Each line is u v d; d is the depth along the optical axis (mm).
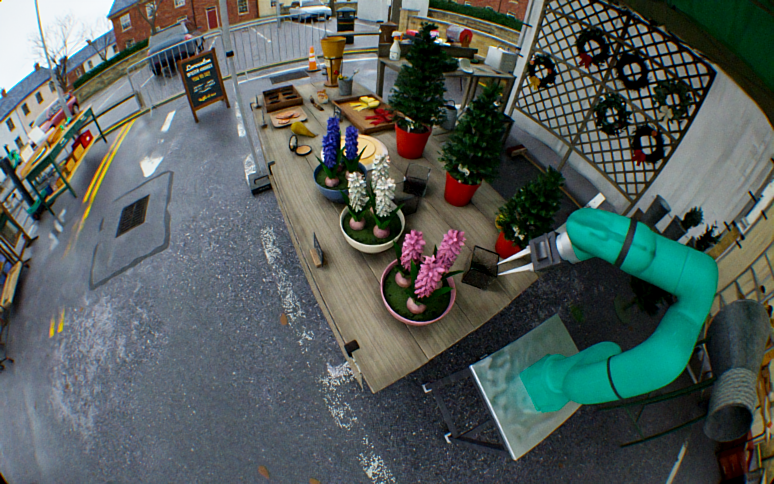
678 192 1261
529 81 2325
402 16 4862
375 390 497
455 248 460
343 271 676
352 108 1271
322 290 636
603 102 1552
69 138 1440
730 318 383
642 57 1084
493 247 768
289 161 953
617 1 950
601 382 265
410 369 532
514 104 2538
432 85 740
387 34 4427
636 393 202
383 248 654
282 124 1133
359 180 557
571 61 1764
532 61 1981
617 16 1005
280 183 870
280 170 916
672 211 1367
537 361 594
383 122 1187
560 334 650
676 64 773
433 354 557
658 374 170
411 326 597
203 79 2416
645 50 971
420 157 1029
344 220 696
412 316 539
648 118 1254
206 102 2617
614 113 1626
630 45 1068
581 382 308
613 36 1159
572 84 1892
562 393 473
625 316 1389
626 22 973
